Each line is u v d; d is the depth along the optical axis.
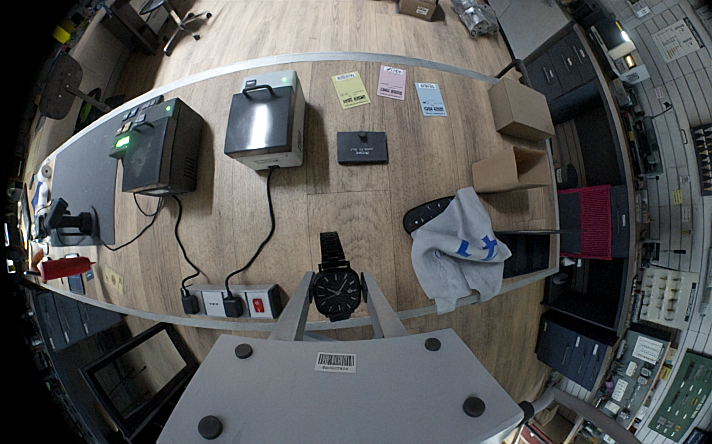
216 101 0.339
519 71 1.623
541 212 0.542
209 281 0.335
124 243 0.260
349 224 0.412
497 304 1.459
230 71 0.344
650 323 0.684
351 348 0.059
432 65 0.467
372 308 0.125
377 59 0.432
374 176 0.425
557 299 1.540
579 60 0.859
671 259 0.594
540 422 1.236
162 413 0.390
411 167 0.444
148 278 0.284
